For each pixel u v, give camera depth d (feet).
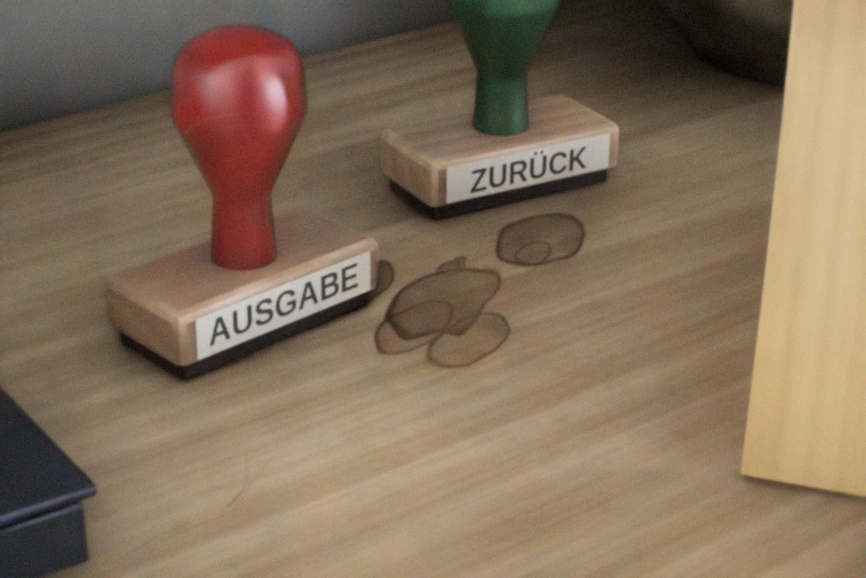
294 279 1.257
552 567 1.041
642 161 1.574
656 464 1.140
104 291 1.342
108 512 1.083
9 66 1.634
